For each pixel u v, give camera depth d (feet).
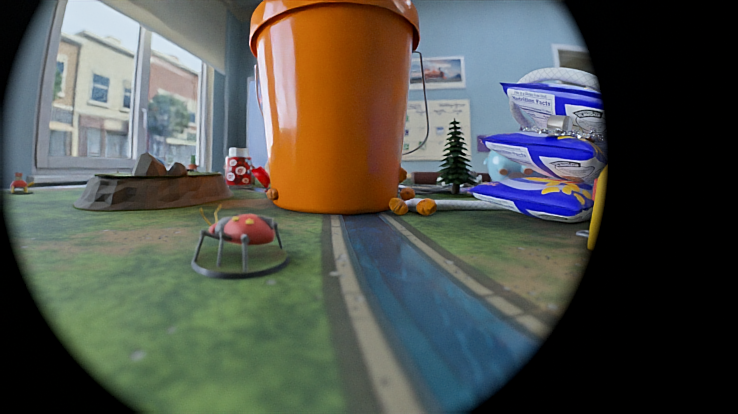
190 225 0.830
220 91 8.718
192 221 0.891
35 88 3.494
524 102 0.857
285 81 1.068
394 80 1.058
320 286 0.414
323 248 0.613
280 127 1.110
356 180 1.025
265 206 1.251
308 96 1.021
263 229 0.497
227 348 0.257
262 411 0.179
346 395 0.197
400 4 1.005
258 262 0.490
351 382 0.212
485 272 0.443
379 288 0.404
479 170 7.611
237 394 0.196
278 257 0.520
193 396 0.189
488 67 7.613
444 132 7.864
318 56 0.996
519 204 0.787
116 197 1.049
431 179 2.916
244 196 1.660
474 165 7.656
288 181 1.104
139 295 0.357
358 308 0.344
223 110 8.897
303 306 0.351
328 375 0.222
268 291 0.395
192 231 0.754
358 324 0.306
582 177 0.698
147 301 0.343
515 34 7.388
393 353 0.249
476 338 0.260
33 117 3.496
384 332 0.287
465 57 7.810
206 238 0.684
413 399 0.186
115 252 0.534
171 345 0.254
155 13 5.480
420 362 0.232
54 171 3.996
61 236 0.611
